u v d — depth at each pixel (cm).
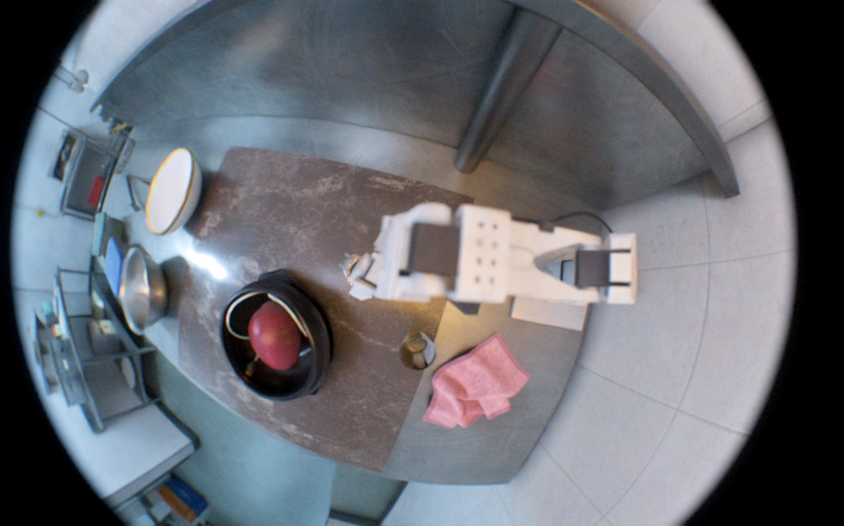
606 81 12.2
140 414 60.1
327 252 34.4
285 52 20.4
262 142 37.5
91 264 103.3
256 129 38.0
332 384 31.8
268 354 20.5
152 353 100.2
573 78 14.4
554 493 17.5
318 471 93.1
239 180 36.3
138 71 13.8
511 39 11.5
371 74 24.0
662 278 19.1
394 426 30.7
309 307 27.0
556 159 28.7
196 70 21.0
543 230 12.6
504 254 11.6
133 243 35.1
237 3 7.9
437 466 29.5
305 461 94.2
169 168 31.7
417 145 36.9
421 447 30.2
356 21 15.5
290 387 27.3
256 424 30.3
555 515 13.0
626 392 18.4
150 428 57.9
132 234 35.5
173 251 34.8
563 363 31.9
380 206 35.3
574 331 32.7
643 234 24.8
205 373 31.3
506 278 11.5
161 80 20.4
